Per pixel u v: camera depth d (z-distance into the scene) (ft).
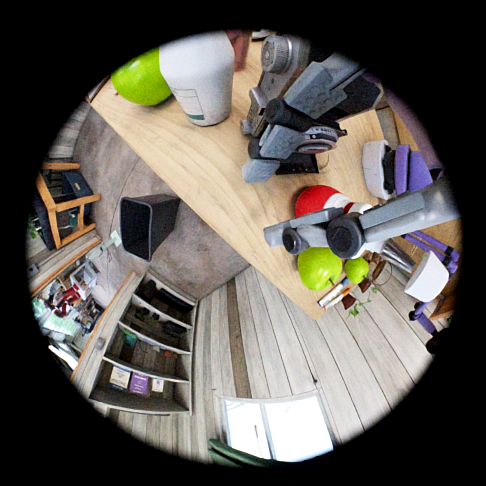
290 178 0.415
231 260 4.074
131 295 2.220
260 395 0.873
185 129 0.238
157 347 2.086
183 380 1.482
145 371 1.017
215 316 3.543
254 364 1.578
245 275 4.072
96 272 3.157
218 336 2.782
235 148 0.328
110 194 1.837
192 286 4.494
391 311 0.520
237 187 0.416
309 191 0.342
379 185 0.297
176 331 3.481
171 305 4.326
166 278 4.117
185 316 4.485
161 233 2.211
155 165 0.291
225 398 1.030
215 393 1.158
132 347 1.533
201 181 0.381
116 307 1.965
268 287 3.027
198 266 4.017
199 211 0.442
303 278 0.509
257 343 1.989
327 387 0.468
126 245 1.654
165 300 4.215
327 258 0.416
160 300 4.004
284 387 0.854
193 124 0.232
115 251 2.982
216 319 3.402
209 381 1.538
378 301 0.825
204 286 4.564
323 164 0.375
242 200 0.446
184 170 0.341
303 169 0.323
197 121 0.206
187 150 0.297
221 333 2.815
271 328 2.097
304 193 0.366
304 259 0.511
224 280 4.515
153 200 1.672
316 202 0.309
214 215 0.461
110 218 2.265
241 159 0.357
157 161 0.285
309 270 0.464
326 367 0.774
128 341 1.388
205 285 4.540
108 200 1.902
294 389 0.735
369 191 0.441
